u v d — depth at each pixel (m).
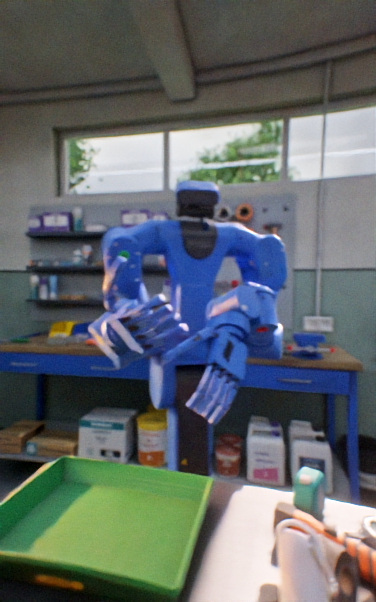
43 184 2.977
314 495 0.663
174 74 2.387
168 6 1.918
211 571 0.560
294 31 2.293
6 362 2.349
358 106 2.535
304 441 2.014
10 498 0.667
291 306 2.527
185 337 1.093
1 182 3.063
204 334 0.699
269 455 2.025
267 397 2.597
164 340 0.587
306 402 2.538
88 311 2.886
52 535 0.630
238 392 2.644
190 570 0.561
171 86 2.519
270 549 0.607
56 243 2.938
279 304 2.545
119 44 2.380
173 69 2.338
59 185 3.048
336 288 2.479
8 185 3.049
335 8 2.176
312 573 0.437
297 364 1.934
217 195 1.016
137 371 2.147
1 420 3.106
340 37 2.376
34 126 2.982
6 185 3.054
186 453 1.090
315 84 2.494
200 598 0.520
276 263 1.091
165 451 2.228
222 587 0.537
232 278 2.617
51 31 2.314
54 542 0.615
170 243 1.024
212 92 2.649
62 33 2.320
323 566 0.438
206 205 1.072
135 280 1.028
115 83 2.768
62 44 2.409
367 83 2.427
